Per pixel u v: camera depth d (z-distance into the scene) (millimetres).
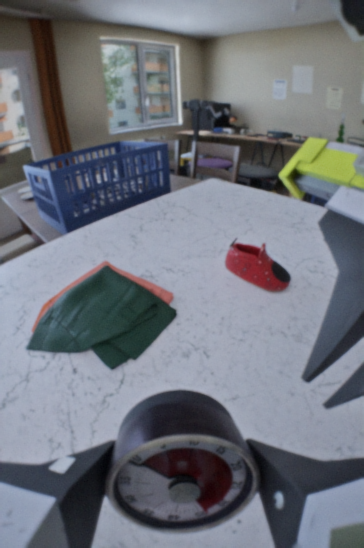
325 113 2630
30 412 235
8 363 288
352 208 79
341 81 2229
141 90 3048
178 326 337
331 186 107
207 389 260
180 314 355
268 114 3203
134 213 668
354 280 75
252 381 264
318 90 2509
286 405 237
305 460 65
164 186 962
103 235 570
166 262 465
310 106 2716
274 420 225
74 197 710
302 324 326
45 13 1590
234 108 3520
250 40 2654
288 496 51
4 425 218
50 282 431
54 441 211
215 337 318
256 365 281
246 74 3047
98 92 2570
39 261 493
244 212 642
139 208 696
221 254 479
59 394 257
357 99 2224
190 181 1224
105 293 361
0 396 247
